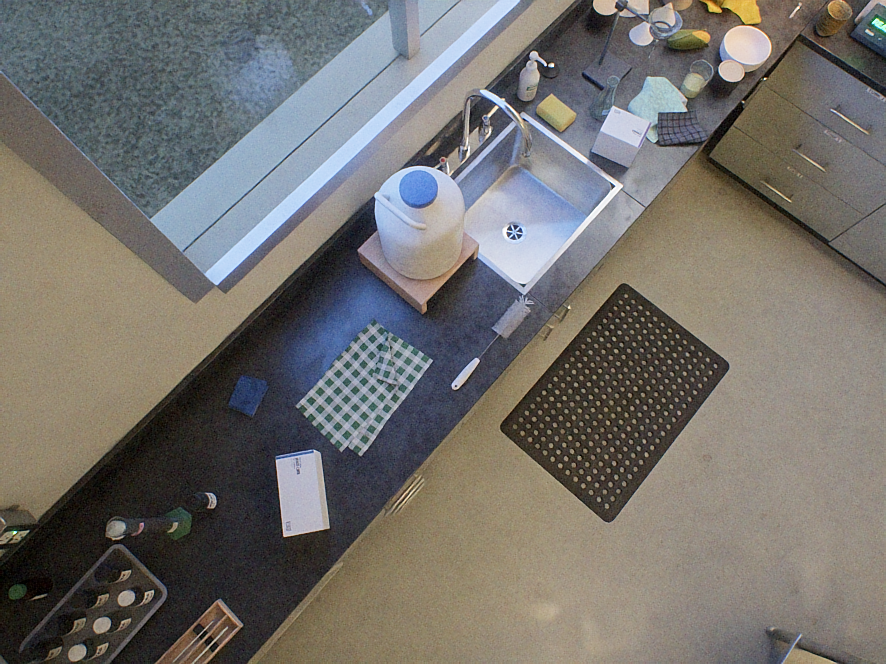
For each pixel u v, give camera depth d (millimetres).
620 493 2479
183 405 1670
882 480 2515
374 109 1529
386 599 2368
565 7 1967
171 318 1375
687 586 2391
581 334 2676
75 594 1435
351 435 1655
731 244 2817
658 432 2552
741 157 2684
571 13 1984
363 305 1766
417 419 1672
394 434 1660
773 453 2543
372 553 2416
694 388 2606
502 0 1631
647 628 2346
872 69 2020
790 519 2467
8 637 1508
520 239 2088
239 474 1626
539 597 2375
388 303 1769
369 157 1555
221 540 1578
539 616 2355
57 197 914
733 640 2337
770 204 2868
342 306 1765
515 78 1979
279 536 1582
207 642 1494
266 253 1470
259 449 1645
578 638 2334
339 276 1792
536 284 1790
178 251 1212
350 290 1780
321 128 1511
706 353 2652
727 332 2694
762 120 2463
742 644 2333
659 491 2494
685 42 1991
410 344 1734
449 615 2354
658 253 2801
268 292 1665
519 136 2018
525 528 2448
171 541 1576
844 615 2365
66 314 1098
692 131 1928
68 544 1572
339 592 2374
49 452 1350
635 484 2491
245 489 1615
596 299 2733
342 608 2357
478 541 2433
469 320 1756
